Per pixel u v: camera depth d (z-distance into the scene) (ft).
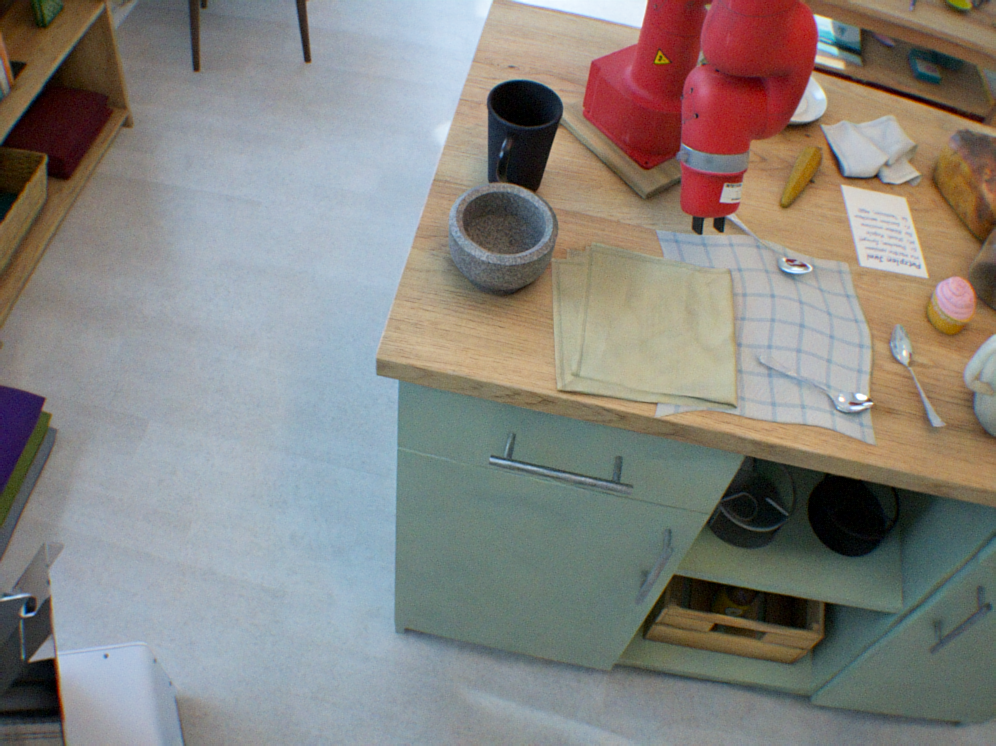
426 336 3.272
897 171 4.068
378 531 6.052
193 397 6.497
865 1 8.026
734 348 3.331
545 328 3.341
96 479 6.043
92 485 6.013
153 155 7.874
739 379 3.288
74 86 7.751
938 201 4.008
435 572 4.663
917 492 4.433
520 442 3.570
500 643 5.281
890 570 4.406
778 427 3.187
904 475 3.150
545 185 3.766
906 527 4.476
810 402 3.258
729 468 3.440
